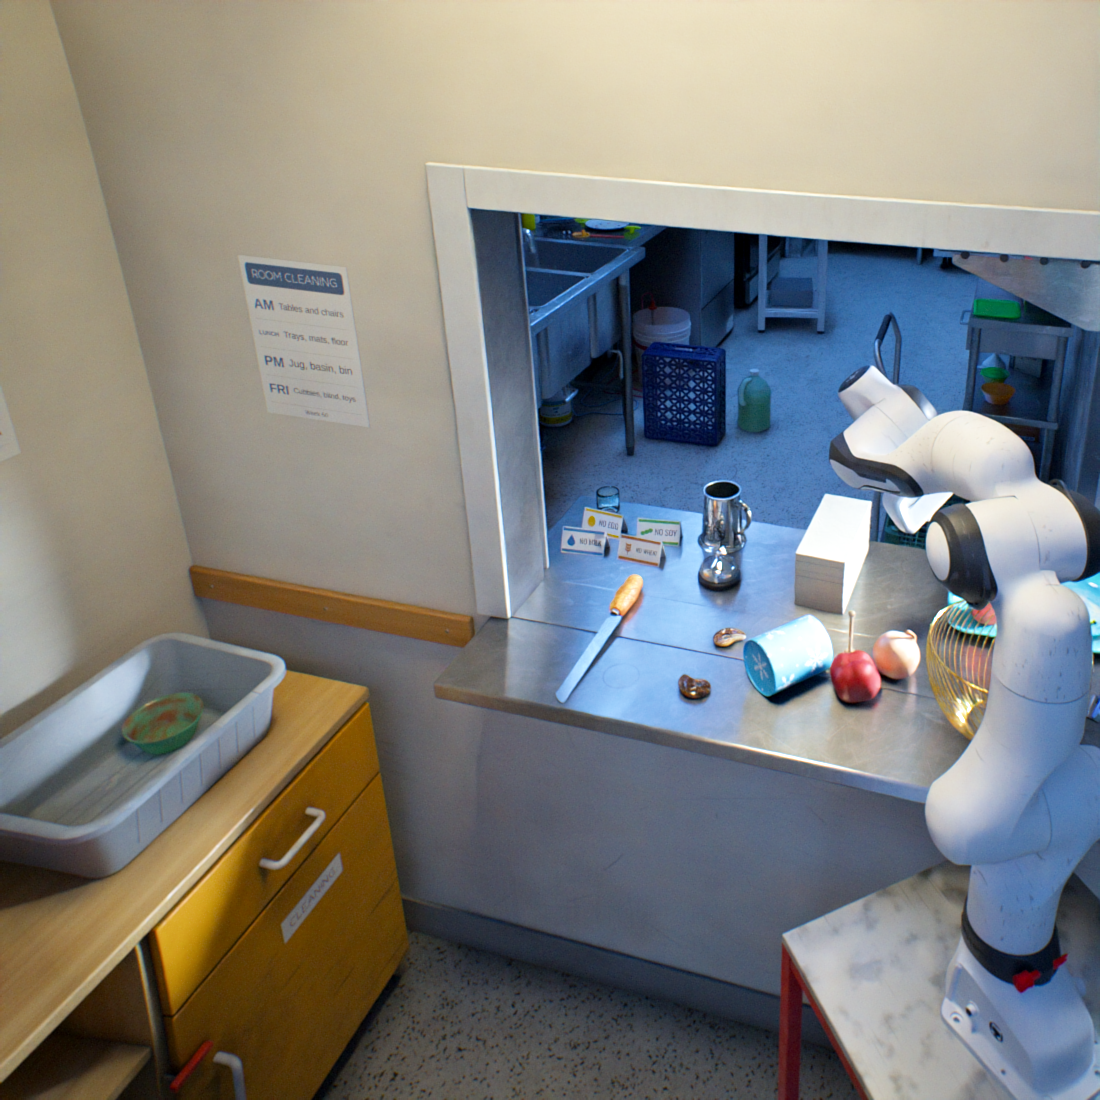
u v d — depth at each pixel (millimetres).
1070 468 3500
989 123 1308
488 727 1979
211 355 1810
